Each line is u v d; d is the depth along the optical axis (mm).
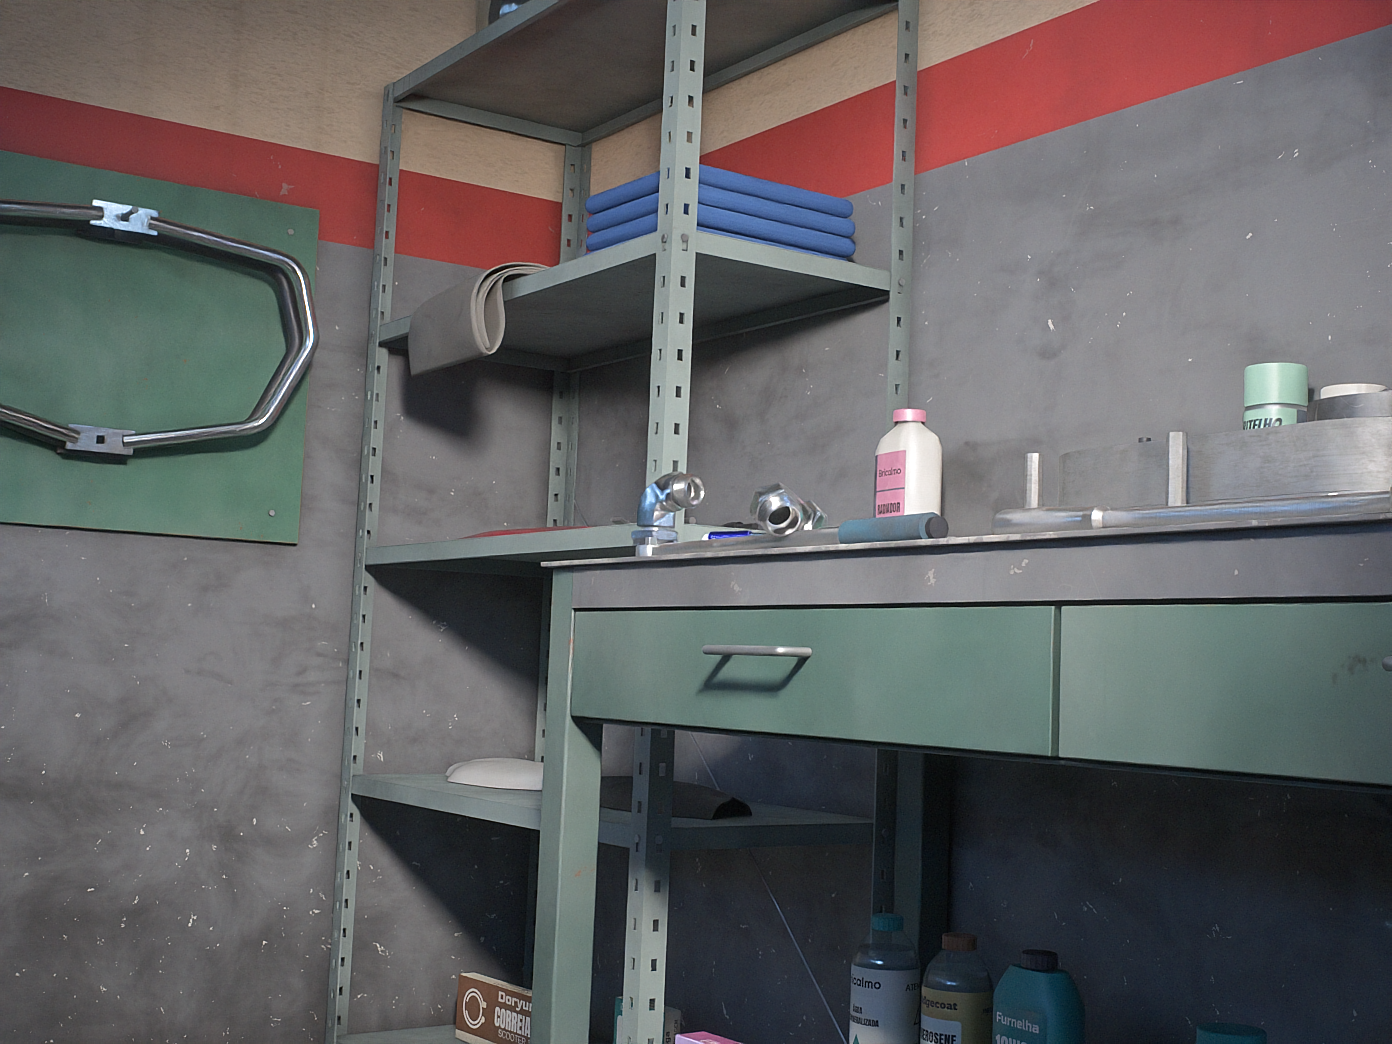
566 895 1931
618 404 3060
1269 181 1949
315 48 2984
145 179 2785
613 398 3076
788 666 1625
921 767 2242
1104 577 1311
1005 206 2297
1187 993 1938
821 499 2561
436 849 3018
